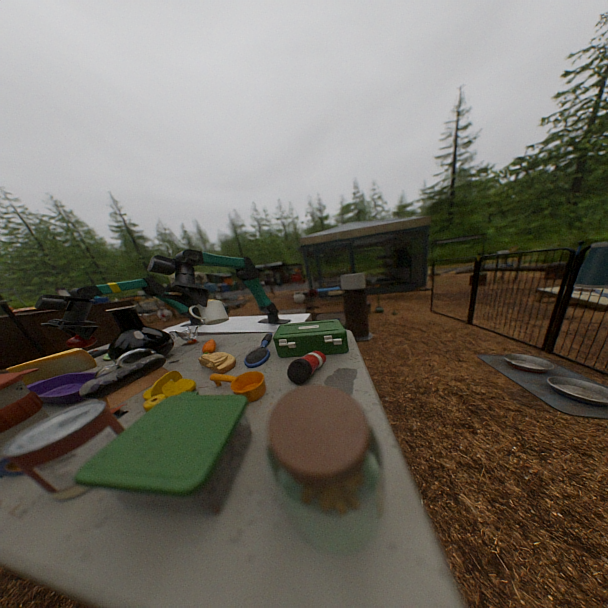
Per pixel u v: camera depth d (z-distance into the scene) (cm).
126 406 35.0
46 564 15.0
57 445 18.3
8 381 27.9
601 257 89.9
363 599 11.6
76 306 63.5
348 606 11.5
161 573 13.7
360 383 33.2
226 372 43.6
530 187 1370.5
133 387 38.9
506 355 116.7
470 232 1272.1
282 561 13.6
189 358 55.1
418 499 16.2
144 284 83.7
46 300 57.4
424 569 12.5
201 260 58.2
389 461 19.5
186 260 53.8
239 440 21.7
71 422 20.9
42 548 16.0
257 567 13.4
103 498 19.4
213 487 17.5
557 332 114.3
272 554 14.0
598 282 92.6
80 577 14.0
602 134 1199.6
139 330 52.7
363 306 169.2
